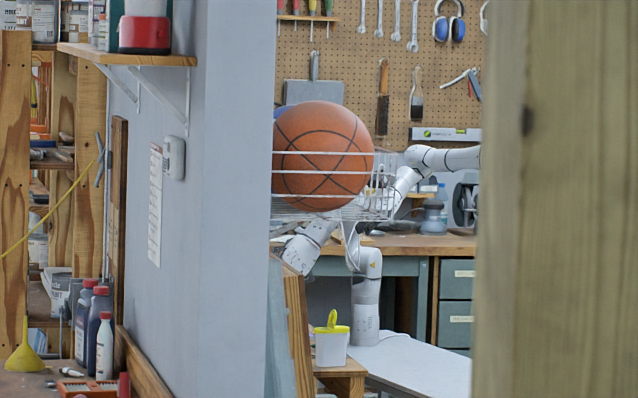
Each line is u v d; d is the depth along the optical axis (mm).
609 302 1875
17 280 5317
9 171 5281
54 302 5461
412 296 7592
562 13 1833
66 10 5458
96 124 5323
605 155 1858
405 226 7828
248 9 3707
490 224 1934
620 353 1883
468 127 8097
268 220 3759
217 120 3715
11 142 5274
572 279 1864
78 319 4756
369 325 6256
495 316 1914
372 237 7698
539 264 1854
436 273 7518
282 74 7890
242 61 3715
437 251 7478
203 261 3738
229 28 3702
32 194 6489
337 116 3919
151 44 3790
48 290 5881
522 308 1855
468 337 7552
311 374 4301
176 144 3920
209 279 3744
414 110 8011
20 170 5288
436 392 5540
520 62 1848
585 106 1848
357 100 7975
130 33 3791
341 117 3922
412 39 7982
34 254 6340
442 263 7496
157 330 4312
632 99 1859
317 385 8089
